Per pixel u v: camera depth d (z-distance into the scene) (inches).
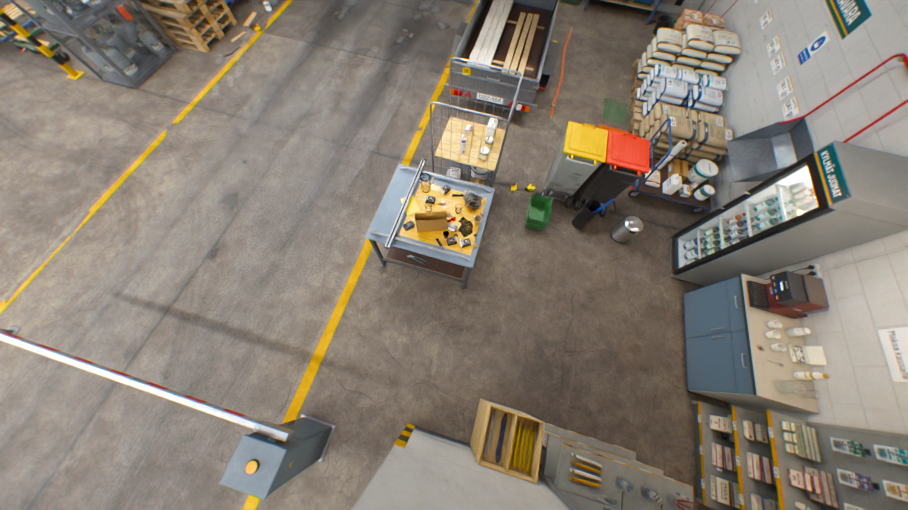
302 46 219.78
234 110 191.02
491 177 167.58
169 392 92.45
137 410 121.39
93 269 144.70
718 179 173.12
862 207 86.72
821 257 110.86
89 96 191.00
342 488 113.61
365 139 185.41
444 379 130.75
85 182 164.64
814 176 96.63
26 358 127.59
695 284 154.07
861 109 111.37
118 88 194.91
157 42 199.59
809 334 107.87
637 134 188.75
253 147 179.33
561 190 163.31
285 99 196.84
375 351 134.38
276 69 208.43
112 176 166.94
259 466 82.85
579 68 222.07
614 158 134.63
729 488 111.37
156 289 141.93
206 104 192.19
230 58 211.23
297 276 147.34
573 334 141.04
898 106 97.57
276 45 219.07
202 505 109.90
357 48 221.35
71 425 118.41
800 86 138.36
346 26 231.77
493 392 129.39
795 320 111.72
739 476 104.52
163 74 201.92
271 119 189.12
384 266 151.08
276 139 182.58
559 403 128.65
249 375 128.32
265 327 136.76
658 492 88.85
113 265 145.92
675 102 180.20
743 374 107.37
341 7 241.85
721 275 139.36
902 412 81.60
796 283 102.15
